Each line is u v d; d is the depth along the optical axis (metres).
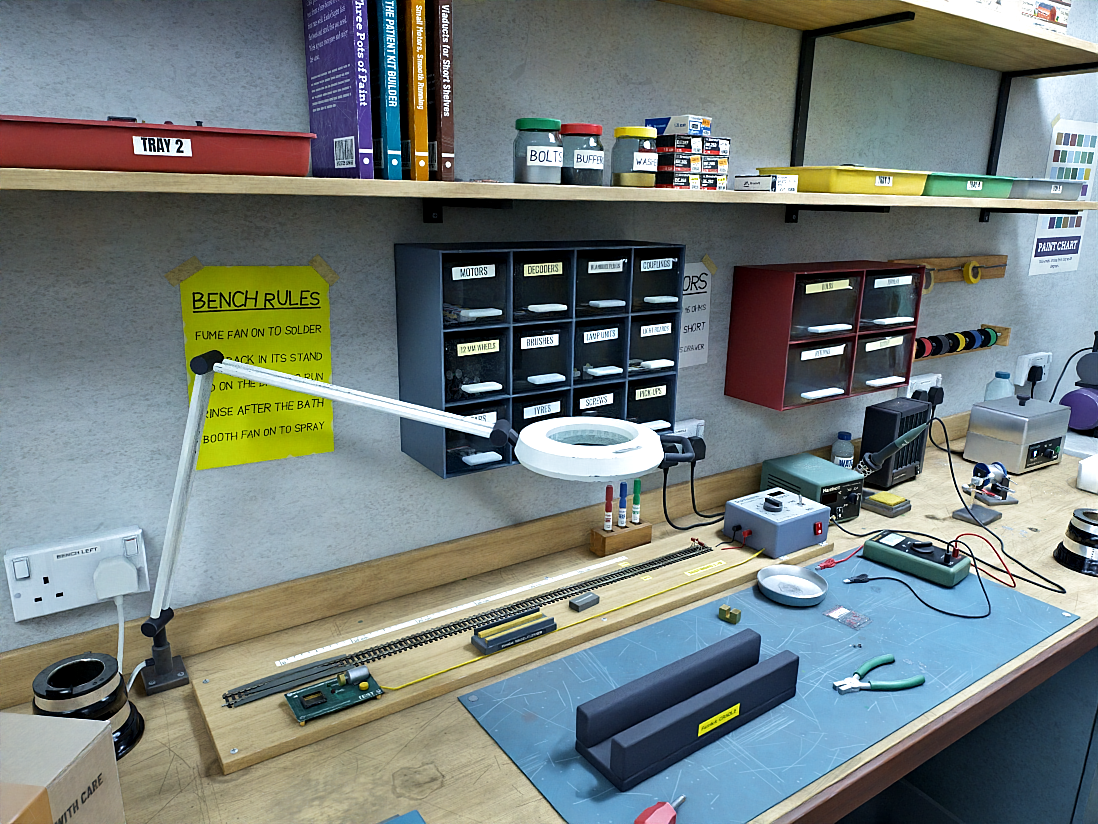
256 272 1.024
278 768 0.869
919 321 1.941
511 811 0.815
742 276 1.509
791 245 1.607
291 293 1.055
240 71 0.961
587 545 1.444
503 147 1.187
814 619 1.198
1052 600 1.276
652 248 1.303
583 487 1.436
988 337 2.007
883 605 1.244
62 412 0.936
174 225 0.959
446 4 0.880
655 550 1.387
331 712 0.937
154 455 1.006
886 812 1.682
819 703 0.997
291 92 0.999
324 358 1.102
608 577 1.282
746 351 1.526
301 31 0.990
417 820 0.700
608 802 0.826
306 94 1.010
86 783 0.656
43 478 0.941
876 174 1.363
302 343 1.079
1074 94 2.117
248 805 0.816
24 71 0.843
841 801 0.861
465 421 0.919
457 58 1.114
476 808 0.818
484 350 1.079
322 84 0.930
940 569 1.304
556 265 1.114
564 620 1.152
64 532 0.967
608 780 0.858
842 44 1.557
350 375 1.131
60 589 0.952
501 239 1.221
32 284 0.891
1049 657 1.119
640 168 1.117
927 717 0.978
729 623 1.181
